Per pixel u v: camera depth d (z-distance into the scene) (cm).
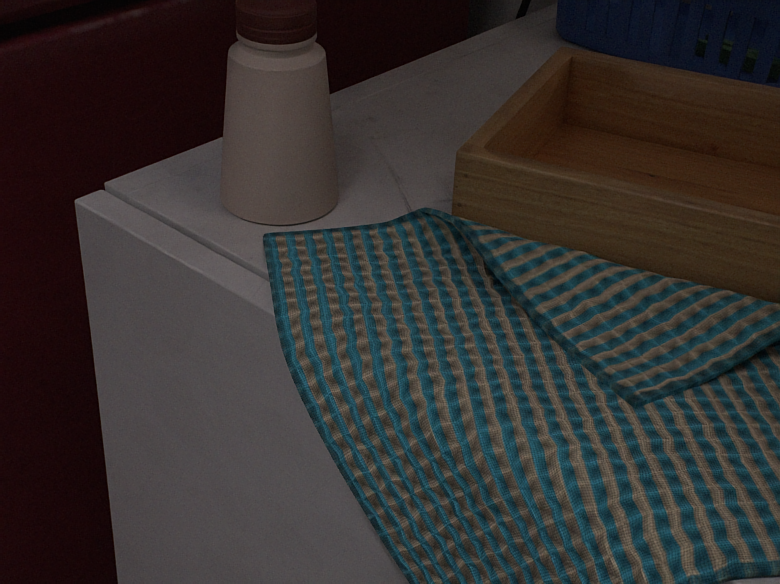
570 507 46.6
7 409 77.1
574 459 47.3
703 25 86.7
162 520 71.7
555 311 54.6
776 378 52.5
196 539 69.7
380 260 58.9
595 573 45.9
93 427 83.5
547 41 84.5
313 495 59.7
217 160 67.8
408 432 51.0
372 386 52.1
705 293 54.5
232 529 66.5
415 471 51.2
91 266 65.5
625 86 68.0
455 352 52.9
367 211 63.8
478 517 49.6
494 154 57.8
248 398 60.2
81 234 64.8
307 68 58.8
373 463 52.6
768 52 74.8
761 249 53.9
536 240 58.5
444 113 74.2
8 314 74.1
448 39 95.8
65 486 83.8
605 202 55.9
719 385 51.9
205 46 77.2
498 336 54.0
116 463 72.8
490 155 57.7
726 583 43.6
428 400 50.7
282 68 58.3
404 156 69.2
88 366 80.8
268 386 58.6
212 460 65.0
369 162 68.4
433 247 60.1
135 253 61.9
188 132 79.0
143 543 74.6
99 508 87.3
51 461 81.8
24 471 80.4
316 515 60.2
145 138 76.5
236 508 65.3
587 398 50.6
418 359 52.4
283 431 59.2
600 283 55.2
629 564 44.9
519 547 48.5
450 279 57.7
